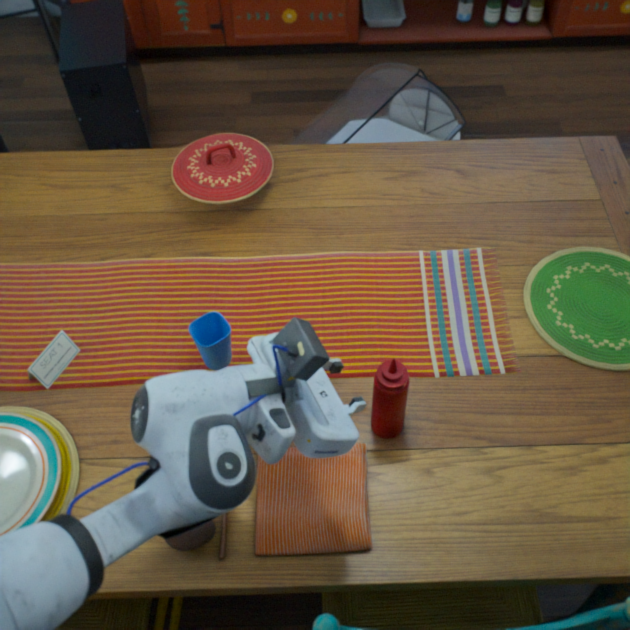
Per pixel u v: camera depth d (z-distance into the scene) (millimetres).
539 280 1341
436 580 1010
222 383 842
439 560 1027
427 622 1254
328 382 953
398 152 1585
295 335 855
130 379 1224
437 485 1098
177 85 3002
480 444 1140
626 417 1166
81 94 2425
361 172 1545
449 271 1364
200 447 781
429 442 1144
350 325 1288
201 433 788
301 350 842
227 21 2919
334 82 2998
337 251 1403
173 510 828
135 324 1298
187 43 2997
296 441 900
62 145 2770
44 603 639
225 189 1375
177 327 1292
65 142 2781
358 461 1120
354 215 1464
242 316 1305
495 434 1151
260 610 1693
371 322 1292
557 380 1212
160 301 1330
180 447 786
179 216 1470
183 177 1399
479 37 3015
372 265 1376
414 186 1515
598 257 1377
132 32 2958
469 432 1154
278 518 1049
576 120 2816
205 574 1020
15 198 1512
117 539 805
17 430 1142
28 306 1327
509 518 1064
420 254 1392
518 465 1117
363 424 1166
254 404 852
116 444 1150
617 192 1494
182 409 798
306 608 1694
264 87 2984
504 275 1358
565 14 2933
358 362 1238
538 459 1123
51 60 3131
